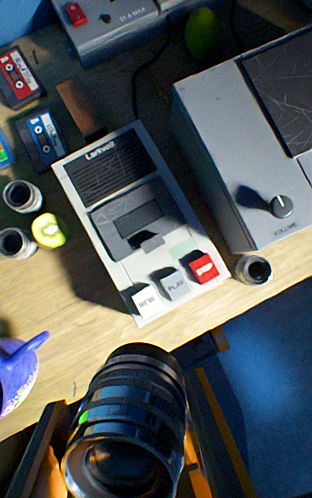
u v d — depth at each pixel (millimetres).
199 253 381
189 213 386
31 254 413
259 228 316
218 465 74
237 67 334
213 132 326
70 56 460
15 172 442
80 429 96
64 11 415
